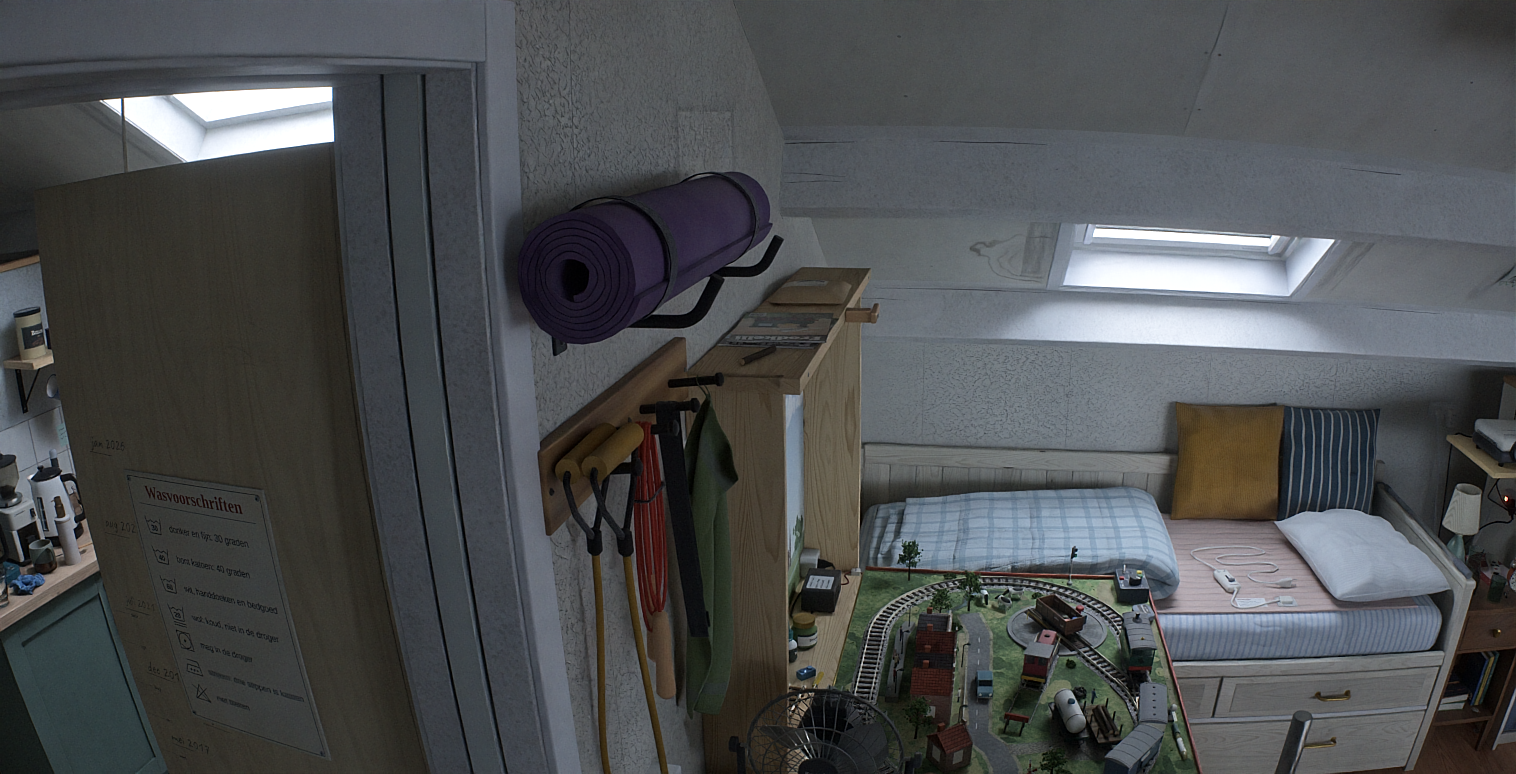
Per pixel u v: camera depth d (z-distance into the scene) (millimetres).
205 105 2428
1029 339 2853
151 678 1221
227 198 954
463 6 731
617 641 1192
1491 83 1419
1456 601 2285
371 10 605
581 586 1073
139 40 397
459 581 920
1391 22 1357
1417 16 1316
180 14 424
